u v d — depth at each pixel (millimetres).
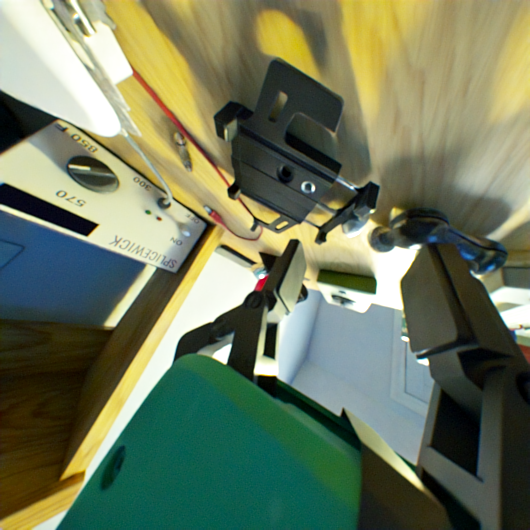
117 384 147
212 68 60
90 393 174
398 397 782
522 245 81
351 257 163
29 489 113
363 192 75
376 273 177
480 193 66
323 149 73
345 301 232
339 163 73
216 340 63
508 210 68
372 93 51
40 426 149
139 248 159
